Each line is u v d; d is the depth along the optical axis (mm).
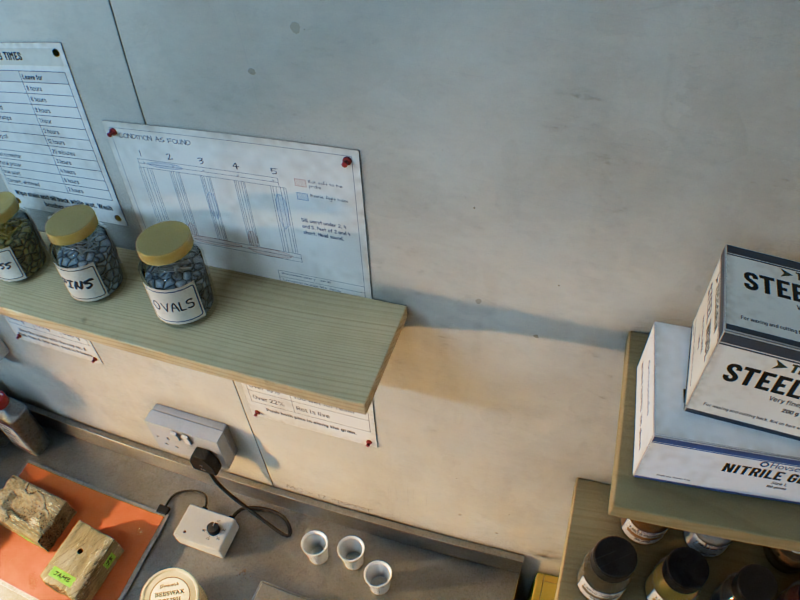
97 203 732
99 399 1145
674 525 482
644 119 464
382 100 524
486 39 459
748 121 437
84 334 683
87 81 602
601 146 492
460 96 500
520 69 468
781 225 486
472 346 710
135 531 1140
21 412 1192
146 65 568
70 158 690
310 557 1075
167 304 648
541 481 868
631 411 550
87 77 598
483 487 927
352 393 611
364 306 694
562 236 566
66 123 652
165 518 1162
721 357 419
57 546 1112
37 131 675
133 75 580
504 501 939
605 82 454
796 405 421
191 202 681
